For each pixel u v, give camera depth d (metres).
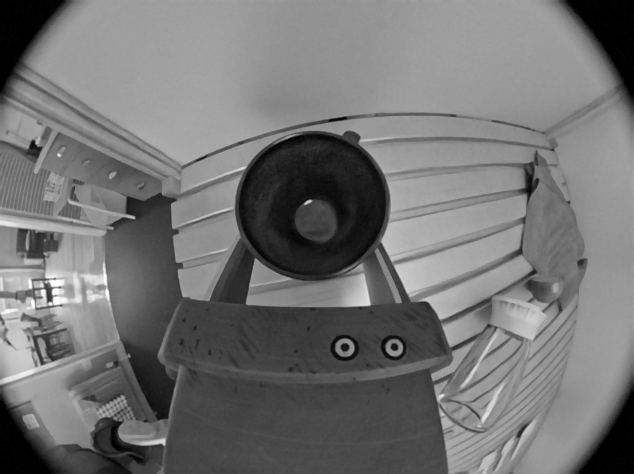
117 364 0.836
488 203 0.167
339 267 0.101
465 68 0.095
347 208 0.154
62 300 1.135
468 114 0.171
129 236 1.060
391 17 0.060
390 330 0.052
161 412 0.962
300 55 0.095
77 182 0.691
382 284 0.088
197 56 0.070
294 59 0.098
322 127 0.182
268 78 0.111
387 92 0.144
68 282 1.127
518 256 0.161
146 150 0.127
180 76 0.079
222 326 0.051
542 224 0.154
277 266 0.100
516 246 0.161
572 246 0.112
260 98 0.131
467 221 0.168
